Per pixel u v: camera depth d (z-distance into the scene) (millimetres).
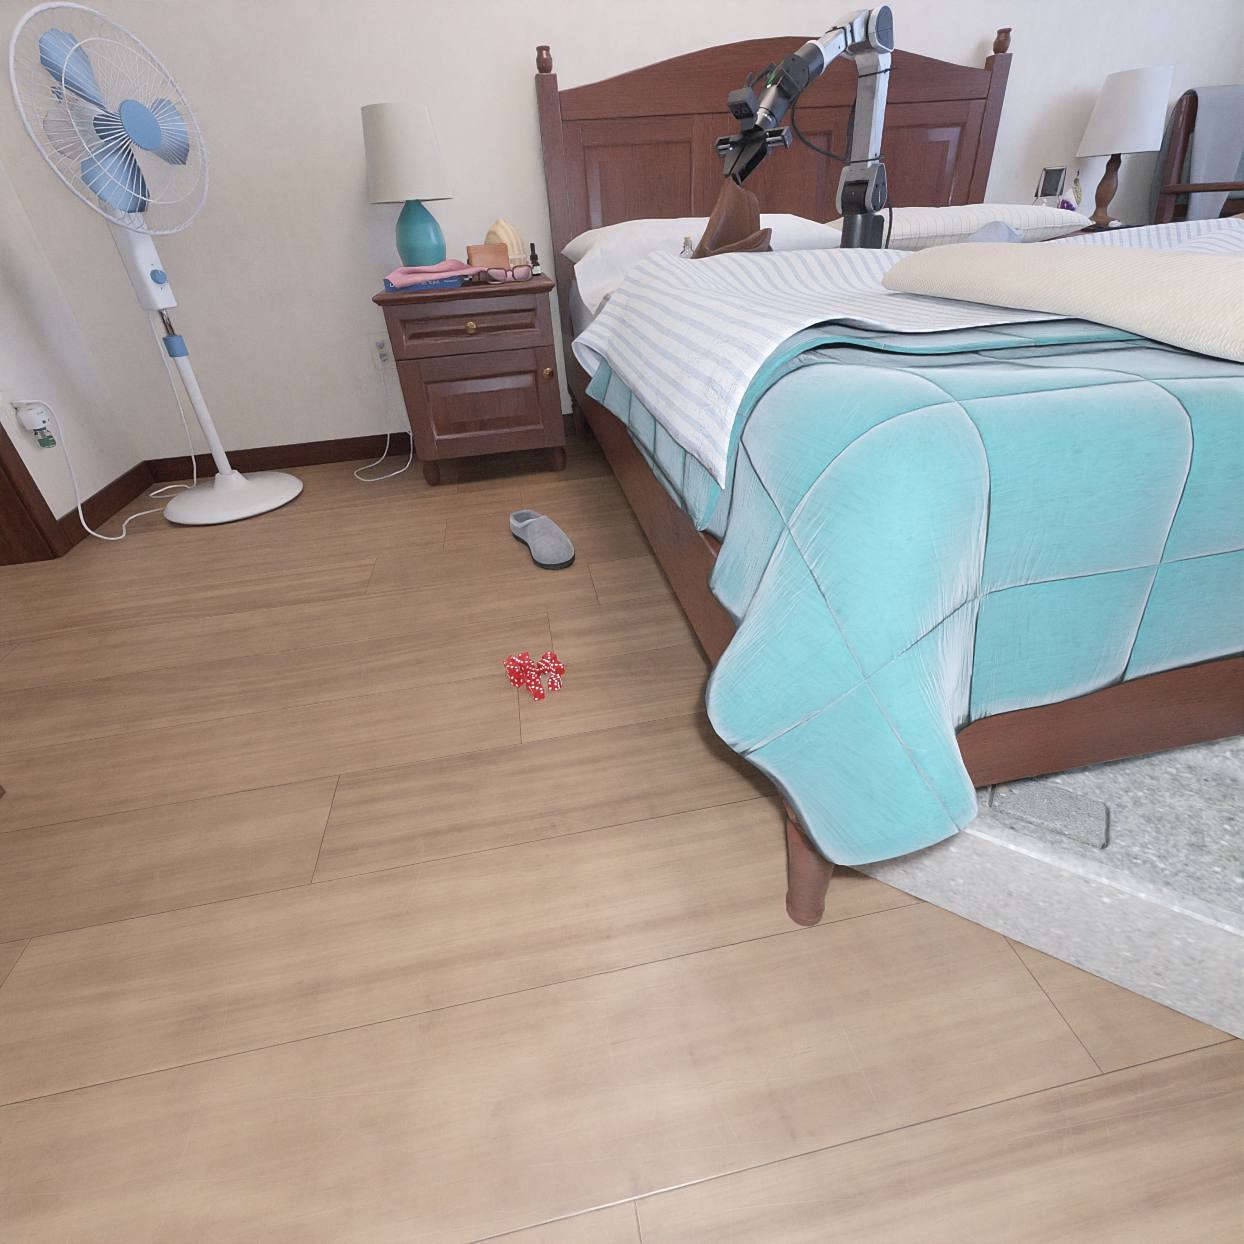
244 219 1896
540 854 826
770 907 745
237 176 1843
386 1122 589
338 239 1962
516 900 773
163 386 2076
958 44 1999
